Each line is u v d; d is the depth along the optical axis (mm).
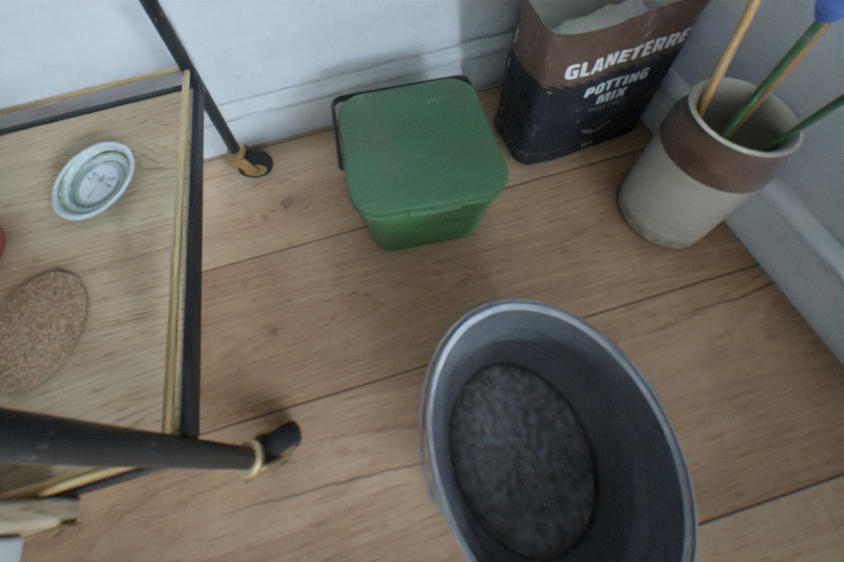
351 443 574
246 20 698
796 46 397
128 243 504
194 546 527
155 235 507
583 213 737
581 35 569
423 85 715
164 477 572
